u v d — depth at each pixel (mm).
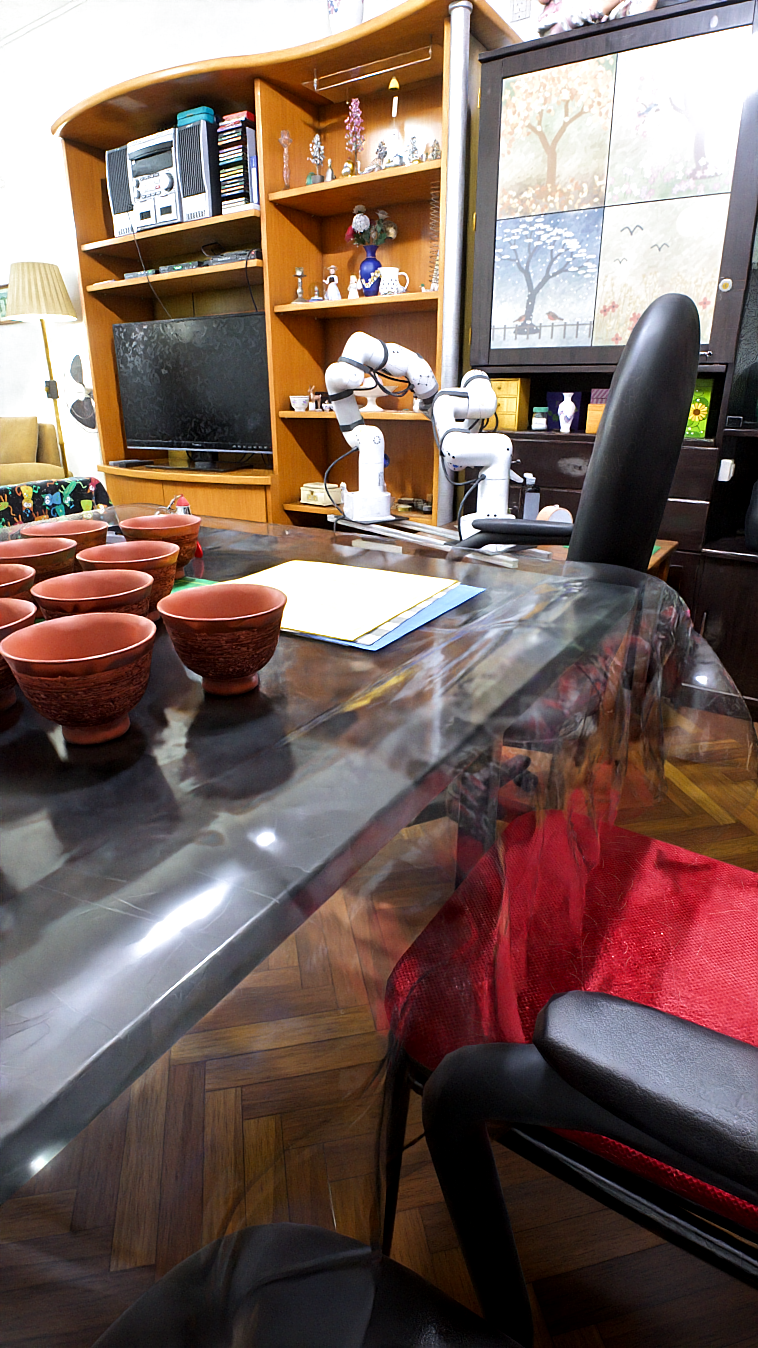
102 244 2933
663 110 1724
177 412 3086
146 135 2837
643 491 944
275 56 2203
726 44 1605
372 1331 362
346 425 2153
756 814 1656
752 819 1636
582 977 591
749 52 1582
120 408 3371
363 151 2549
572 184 1901
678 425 953
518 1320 405
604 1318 731
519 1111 329
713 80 1644
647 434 905
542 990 578
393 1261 412
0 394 4421
